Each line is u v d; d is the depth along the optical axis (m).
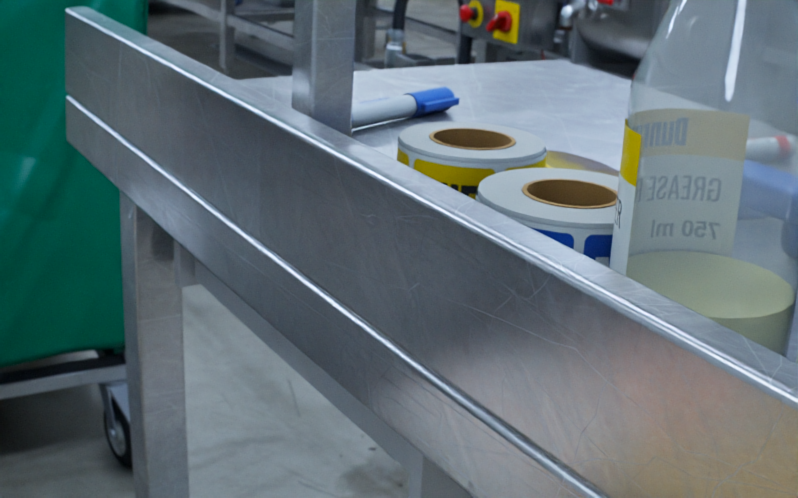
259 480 2.003
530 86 1.035
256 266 0.610
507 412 0.432
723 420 0.339
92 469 1.979
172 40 5.945
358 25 3.868
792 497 0.319
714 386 0.340
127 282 0.934
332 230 0.531
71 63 0.878
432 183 0.480
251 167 0.599
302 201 0.553
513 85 1.033
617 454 0.382
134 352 0.944
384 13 5.014
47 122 1.725
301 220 0.557
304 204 0.552
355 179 0.506
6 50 1.657
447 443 0.471
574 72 1.113
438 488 0.628
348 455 2.112
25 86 1.689
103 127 0.821
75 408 2.182
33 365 2.336
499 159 0.597
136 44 0.741
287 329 0.587
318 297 0.553
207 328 2.590
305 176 0.547
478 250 0.434
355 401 0.693
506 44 2.587
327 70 0.594
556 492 0.413
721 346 0.343
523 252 0.413
